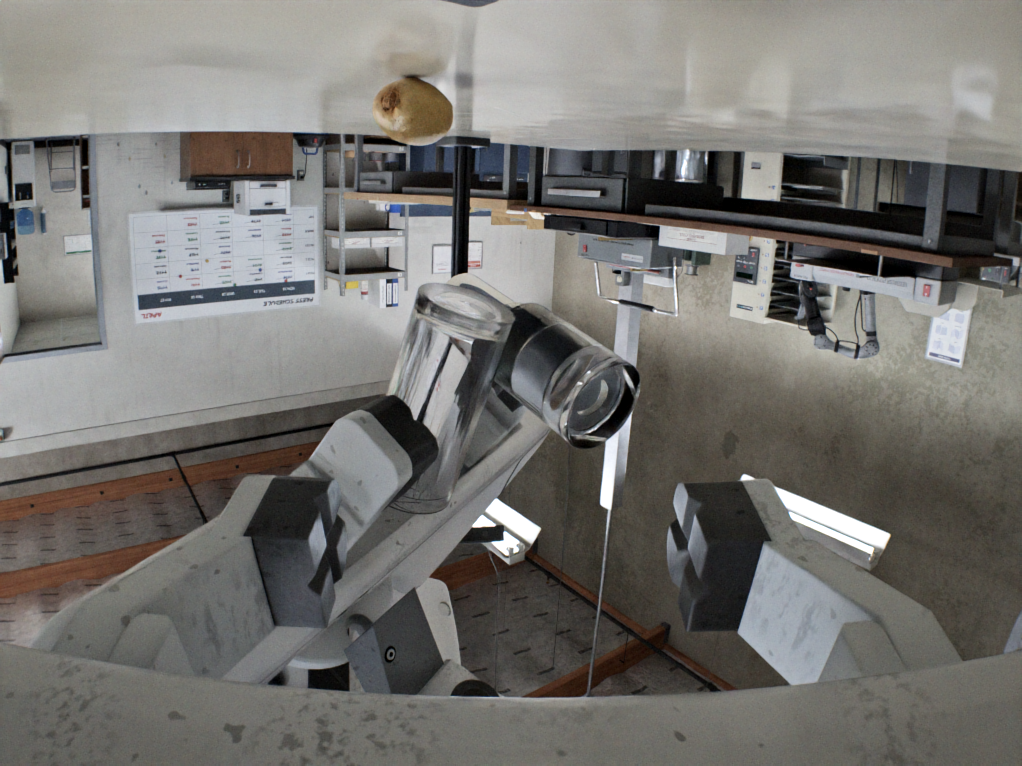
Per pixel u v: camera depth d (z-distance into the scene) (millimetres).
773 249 4997
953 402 4446
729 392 6205
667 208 2209
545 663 7034
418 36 286
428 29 272
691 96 424
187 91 429
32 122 512
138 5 204
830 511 4240
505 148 2868
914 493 4779
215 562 80
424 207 6642
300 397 6478
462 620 7715
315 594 90
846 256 1918
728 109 469
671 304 6648
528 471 9054
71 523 9010
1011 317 3999
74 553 8242
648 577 7411
